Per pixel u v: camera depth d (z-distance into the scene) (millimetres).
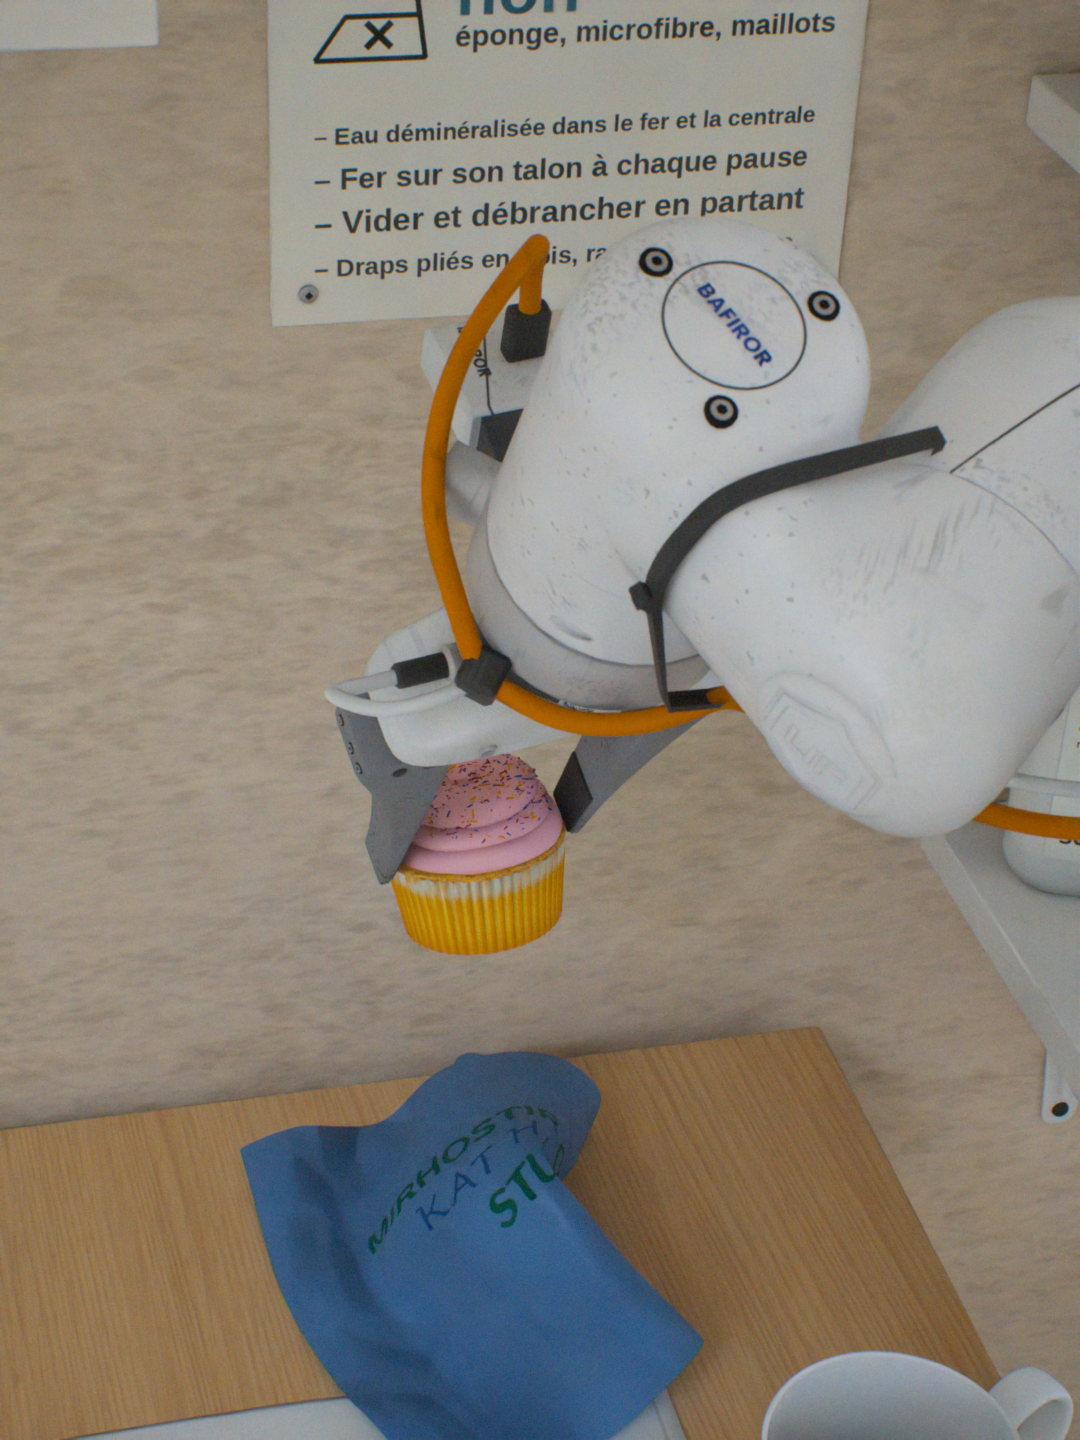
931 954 1183
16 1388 974
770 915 1148
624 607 662
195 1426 961
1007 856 1095
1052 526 607
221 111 899
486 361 759
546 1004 1145
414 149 920
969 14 945
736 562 605
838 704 597
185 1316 1007
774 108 944
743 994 1169
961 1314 1025
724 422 602
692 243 621
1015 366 630
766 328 614
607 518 630
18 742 1012
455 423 758
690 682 717
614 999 1153
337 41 893
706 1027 1174
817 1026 1190
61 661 998
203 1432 958
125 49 880
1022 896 1084
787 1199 1075
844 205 972
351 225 929
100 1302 1011
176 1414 967
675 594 626
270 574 999
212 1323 1005
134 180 904
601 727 708
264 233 926
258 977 1100
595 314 611
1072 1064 1009
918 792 601
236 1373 984
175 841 1054
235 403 958
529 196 940
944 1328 1018
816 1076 1139
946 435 620
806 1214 1068
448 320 961
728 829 1117
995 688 594
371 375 965
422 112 914
